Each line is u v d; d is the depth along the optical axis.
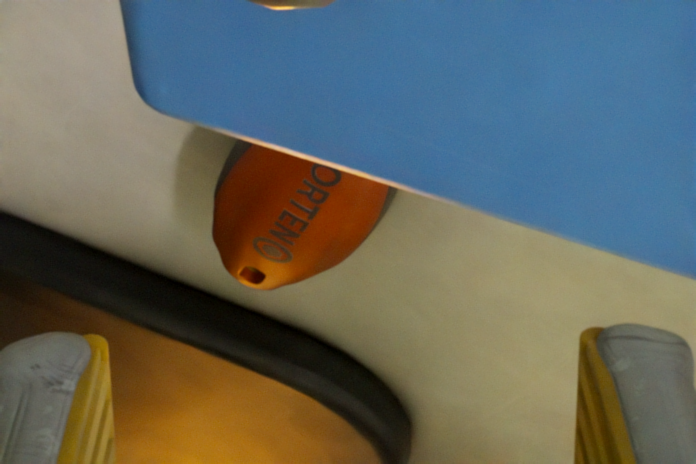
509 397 0.411
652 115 0.131
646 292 0.360
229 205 0.344
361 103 0.142
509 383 0.406
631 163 0.136
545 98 0.134
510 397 0.411
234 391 0.427
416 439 0.442
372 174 0.149
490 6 0.128
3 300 0.432
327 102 0.143
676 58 0.126
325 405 0.417
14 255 0.418
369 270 0.390
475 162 0.143
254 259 0.348
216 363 0.419
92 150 0.391
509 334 0.390
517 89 0.134
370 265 0.388
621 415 0.233
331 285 0.400
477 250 0.370
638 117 0.132
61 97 0.379
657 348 0.244
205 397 0.434
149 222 0.406
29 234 0.420
